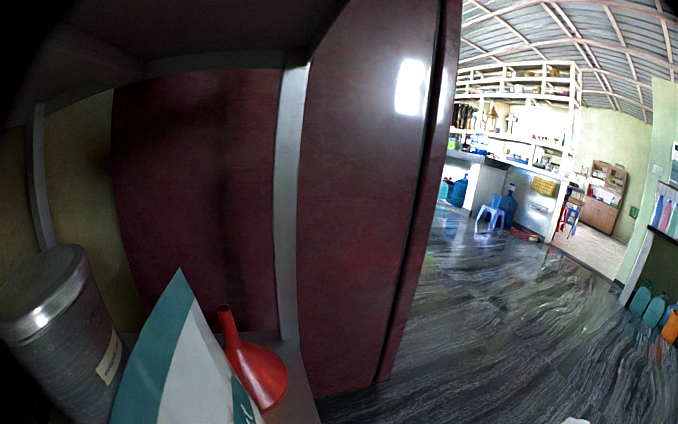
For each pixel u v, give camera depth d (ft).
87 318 0.309
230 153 0.956
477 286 4.543
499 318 3.614
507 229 9.000
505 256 6.223
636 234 4.288
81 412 0.189
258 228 1.165
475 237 7.372
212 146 0.906
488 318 3.604
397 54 1.012
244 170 1.018
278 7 0.301
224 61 0.512
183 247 1.032
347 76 0.993
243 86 0.840
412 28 0.955
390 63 1.026
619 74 6.371
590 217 15.626
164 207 0.911
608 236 14.015
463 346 2.996
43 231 0.308
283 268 0.831
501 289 4.513
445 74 1.148
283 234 0.779
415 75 1.099
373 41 0.940
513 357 2.777
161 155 0.806
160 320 0.194
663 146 2.715
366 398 2.179
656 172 3.223
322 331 1.626
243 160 0.996
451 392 2.291
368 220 1.389
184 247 1.034
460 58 15.201
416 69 1.084
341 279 1.494
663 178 3.006
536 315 3.715
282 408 0.668
